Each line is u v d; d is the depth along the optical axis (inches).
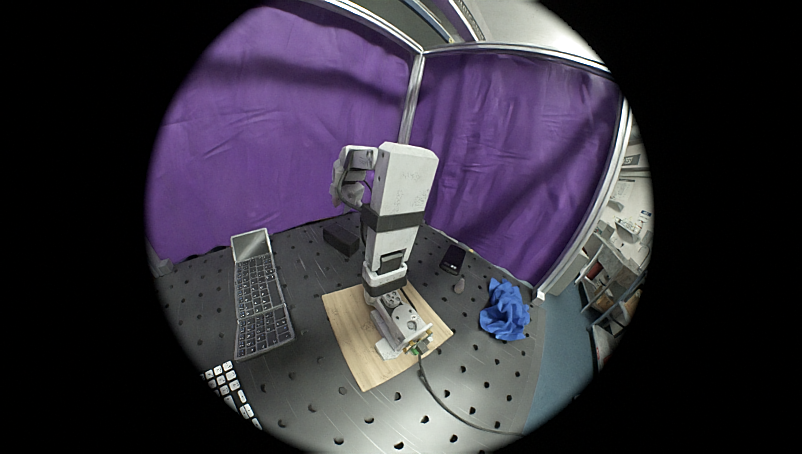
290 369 4.69
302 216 16.26
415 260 15.19
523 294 12.23
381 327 7.65
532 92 8.95
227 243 9.98
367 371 5.71
